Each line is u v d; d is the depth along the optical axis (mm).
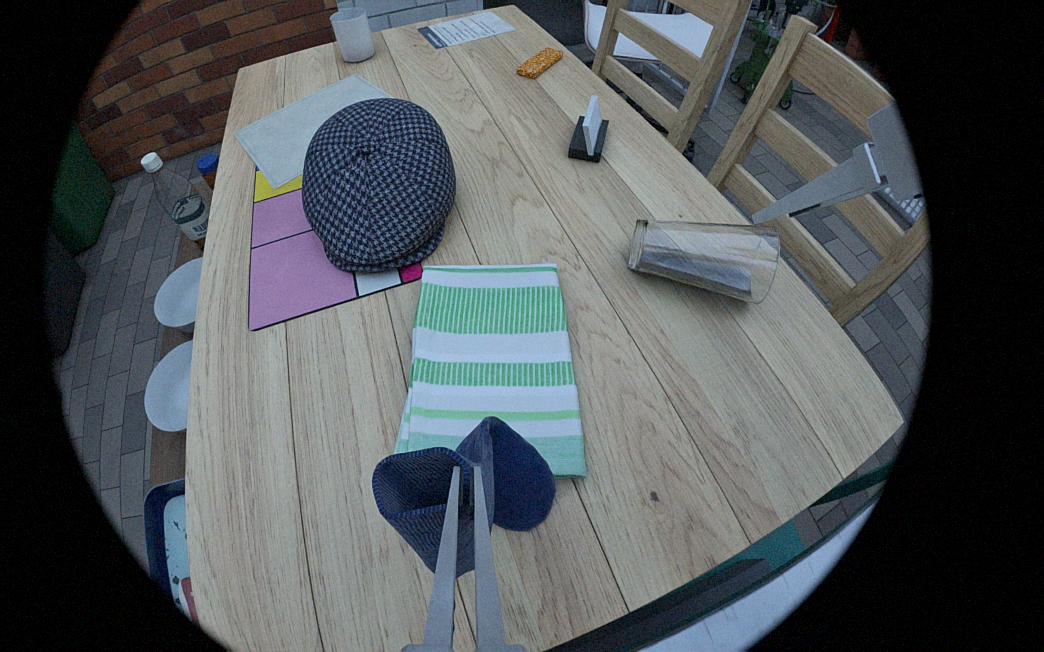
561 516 328
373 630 282
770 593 332
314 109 737
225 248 535
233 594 294
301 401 400
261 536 325
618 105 688
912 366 1062
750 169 1643
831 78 504
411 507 228
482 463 254
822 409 361
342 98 753
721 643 311
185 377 680
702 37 1254
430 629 96
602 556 307
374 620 286
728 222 514
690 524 315
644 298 451
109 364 1236
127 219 1692
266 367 425
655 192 553
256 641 271
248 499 344
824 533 838
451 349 415
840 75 488
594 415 378
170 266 1491
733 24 642
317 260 509
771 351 403
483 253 504
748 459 342
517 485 326
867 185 195
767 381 384
